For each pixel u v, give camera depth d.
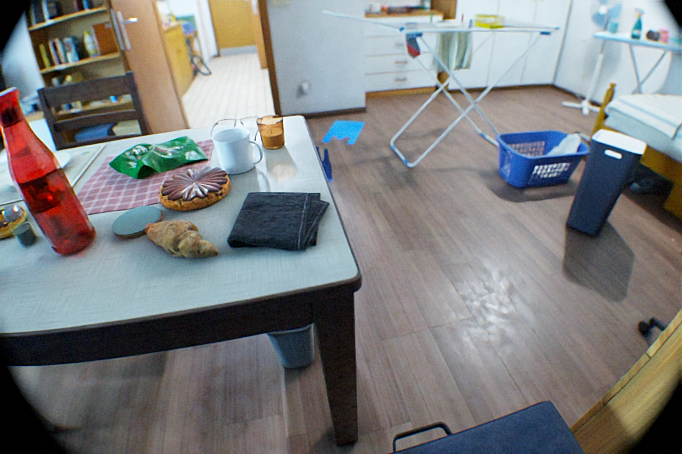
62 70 2.400
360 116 3.187
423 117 3.108
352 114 3.242
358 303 1.346
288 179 0.741
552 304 1.291
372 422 0.963
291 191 0.698
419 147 2.561
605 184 1.444
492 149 2.495
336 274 0.496
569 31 3.483
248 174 0.767
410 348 1.170
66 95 1.132
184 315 0.445
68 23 2.223
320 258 0.526
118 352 0.489
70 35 2.185
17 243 0.575
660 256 1.464
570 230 1.671
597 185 1.475
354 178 2.195
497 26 1.809
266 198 0.647
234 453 0.891
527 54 3.592
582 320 1.215
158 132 2.206
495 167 2.258
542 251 1.552
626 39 1.956
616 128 1.965
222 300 0.461
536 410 0.591
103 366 1.111
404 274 1.469
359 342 1.199
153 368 1.115
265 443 0.917
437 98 3.592
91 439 0.884
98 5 2.224
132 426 0.939
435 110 3.264
